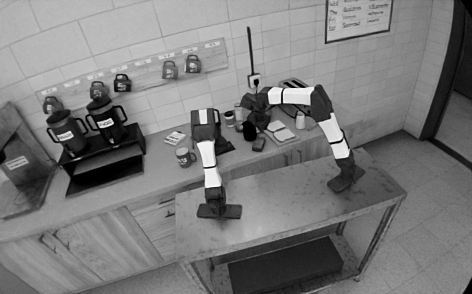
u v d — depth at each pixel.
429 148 2.412
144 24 1.342
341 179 1.065
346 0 1.619
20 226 1.178
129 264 1.623
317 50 1.797
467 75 2.955
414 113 2.516
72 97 1.410
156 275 1.801
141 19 1.321
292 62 1.789
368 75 2.100
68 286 1.569
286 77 1.847
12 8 1.042
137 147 1.630
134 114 1.631
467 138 2.417
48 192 1.383
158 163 1.449
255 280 1.436
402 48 2.048
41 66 1.272
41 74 1.294
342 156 0.978
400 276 1.491
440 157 2.279
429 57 2.120
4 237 1.123
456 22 1.691
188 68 1.470
